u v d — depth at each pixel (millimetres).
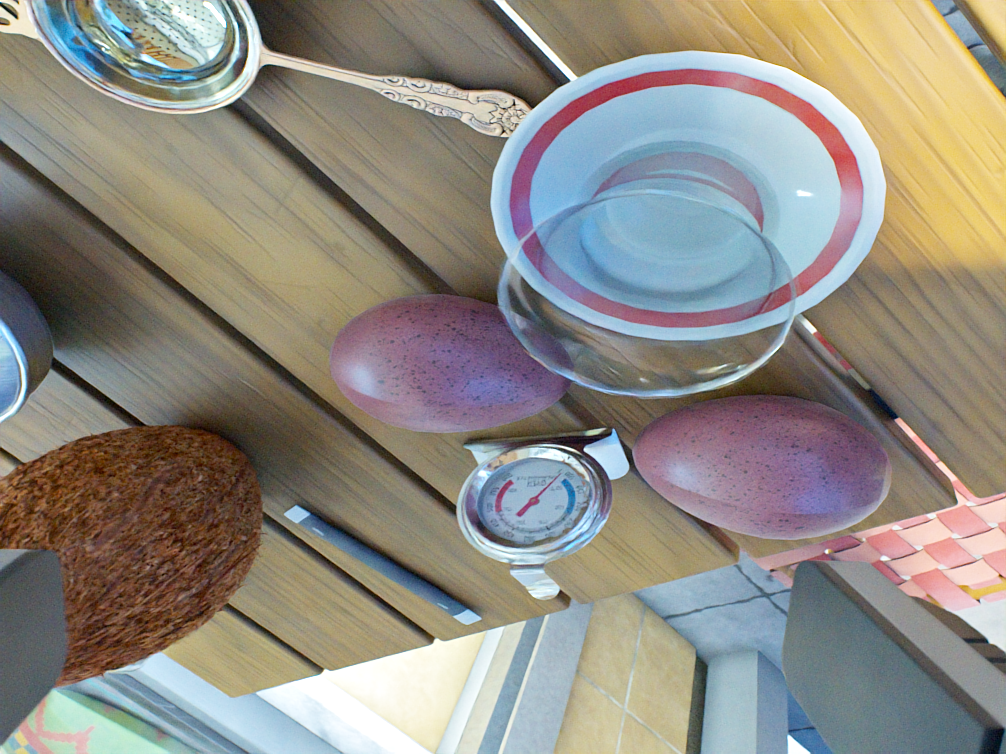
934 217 245
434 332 258
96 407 383
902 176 240
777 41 226
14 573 88
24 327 313
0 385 358
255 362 343
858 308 268
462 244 286
